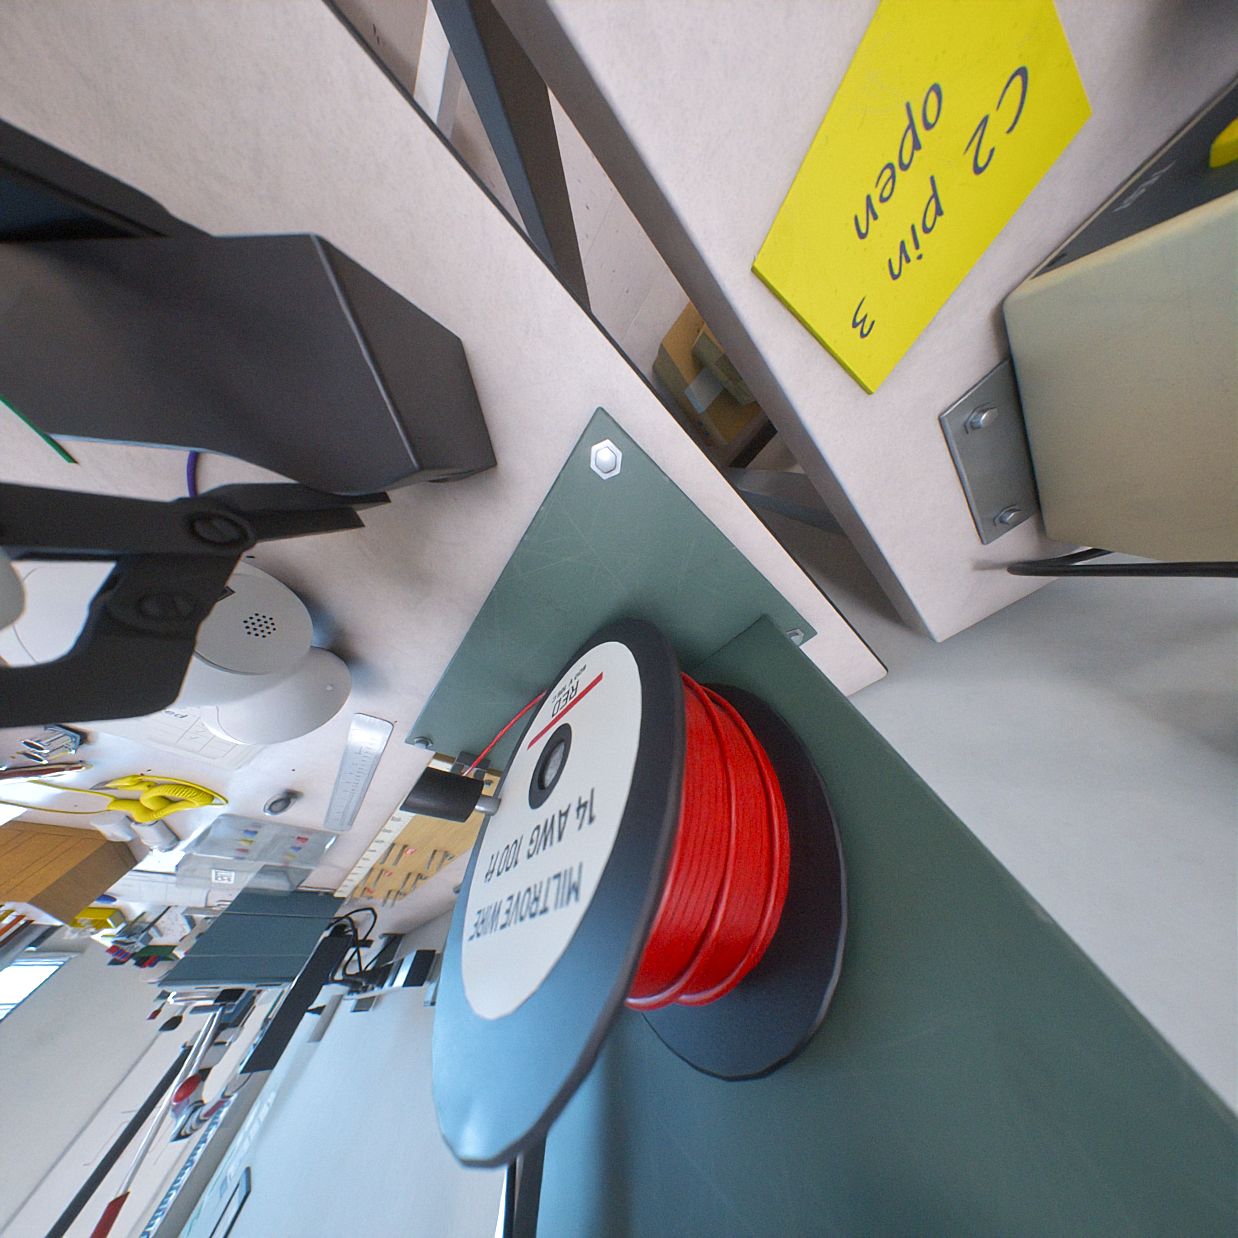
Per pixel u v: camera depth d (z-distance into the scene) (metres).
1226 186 0.065
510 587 0.158
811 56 0.075
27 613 0.090
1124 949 0.117
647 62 0.074
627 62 0.074
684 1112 0.088
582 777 0.082
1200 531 0.108
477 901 0.094
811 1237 0.062
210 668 0.118
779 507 0.397
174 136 0.077
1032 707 0.169
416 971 0.490
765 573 0.169
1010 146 0.083
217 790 0.296
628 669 0.097
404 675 0.206
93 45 0.070
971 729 0.184
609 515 0.137
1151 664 0.146
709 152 0.083
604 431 0.116
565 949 0.053
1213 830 0.116
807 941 0.080
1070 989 0.055
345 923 0.742
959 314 0.106
